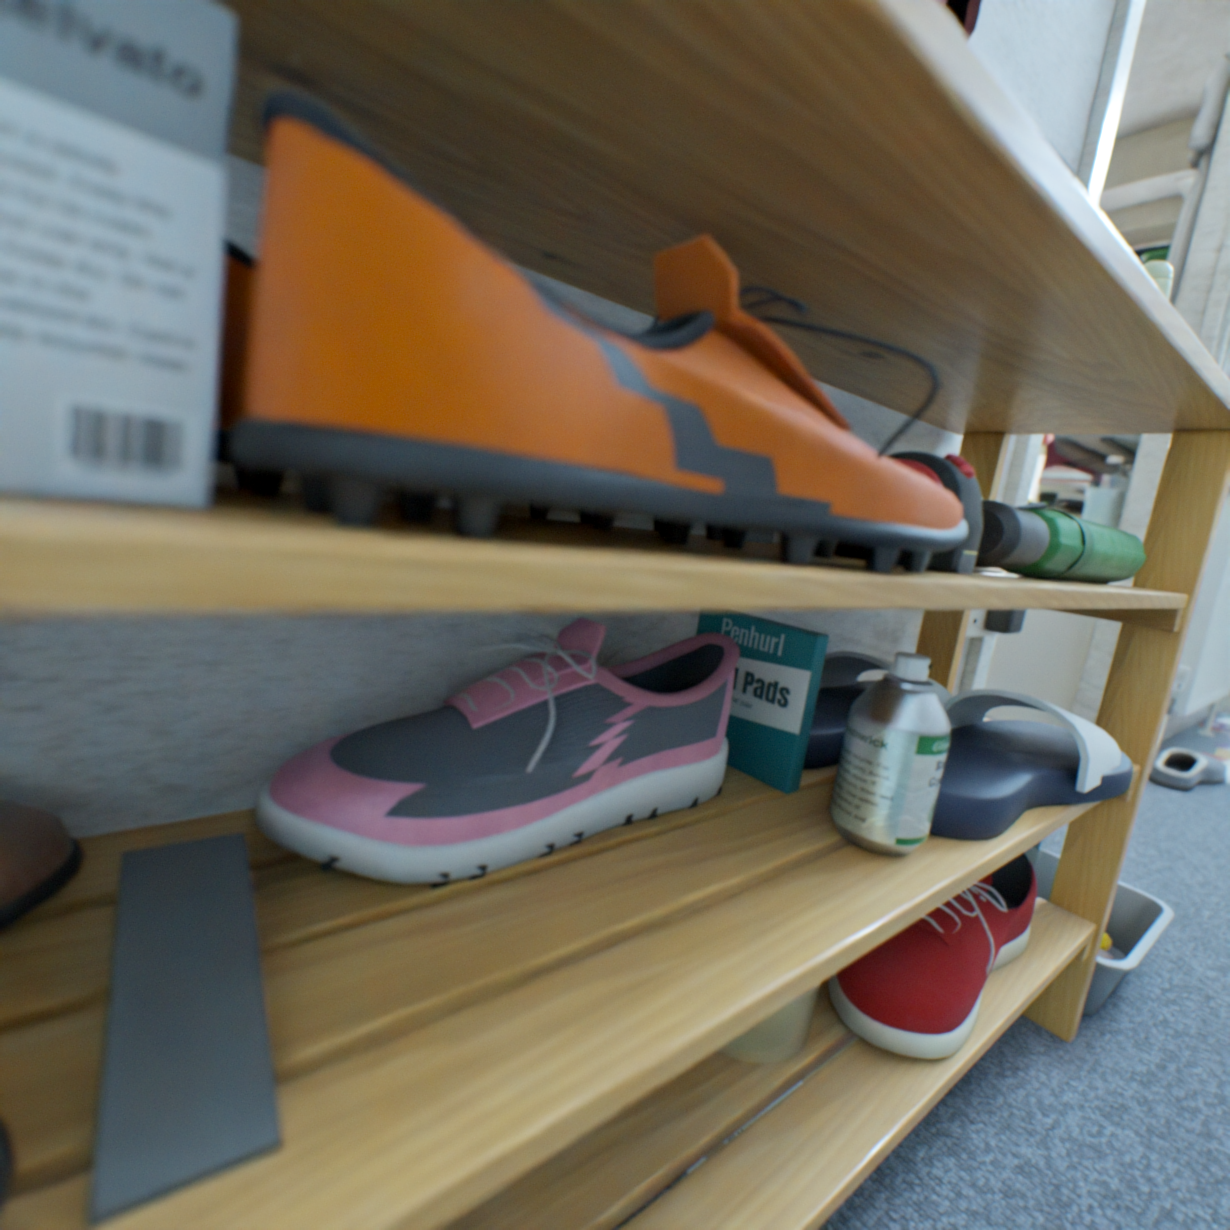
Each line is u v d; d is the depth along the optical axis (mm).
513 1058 197
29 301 120
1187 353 380
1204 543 548
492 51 191
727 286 200
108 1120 157
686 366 173
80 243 123
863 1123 366
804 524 209
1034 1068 581
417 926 250
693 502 189
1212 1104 565
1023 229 255
